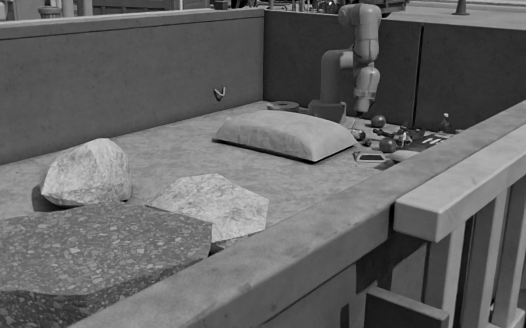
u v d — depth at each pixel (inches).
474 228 26.26
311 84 106.70
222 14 100.76
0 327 34.84
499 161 25.26
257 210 53.70
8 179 71.25
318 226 19.13
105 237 40.58
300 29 105.46
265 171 75.53
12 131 76.27
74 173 61.27
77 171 61.35
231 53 104.63
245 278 15.92
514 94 86.09
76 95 82.40
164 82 94.15
